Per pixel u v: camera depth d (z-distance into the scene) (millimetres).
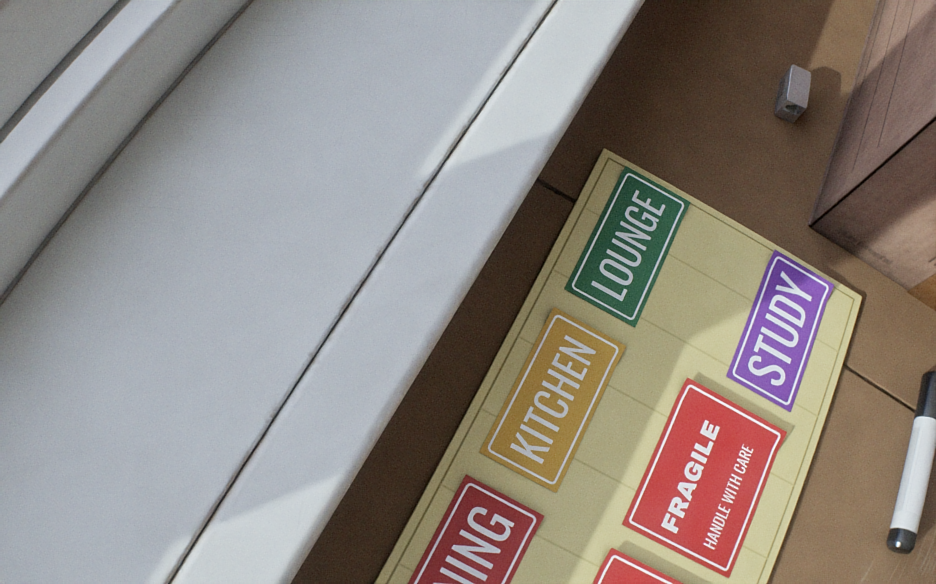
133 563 337
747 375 519
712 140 584
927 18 515
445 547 456
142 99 396
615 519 475
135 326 373
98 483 346
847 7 660
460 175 425
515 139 437
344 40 443
